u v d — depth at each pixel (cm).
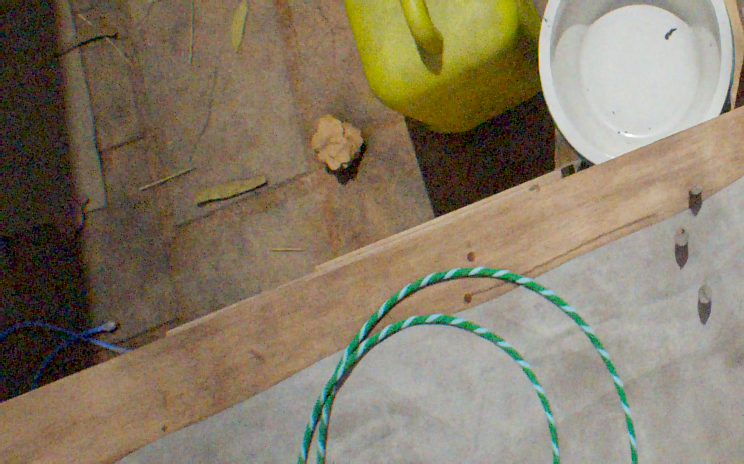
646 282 53.1
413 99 99.6
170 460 52.6
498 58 100.5
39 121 130.3
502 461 52.6
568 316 53.1
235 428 52.7
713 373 52.8
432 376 52.9
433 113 107.3
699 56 106.0
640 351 53.0
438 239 53.5
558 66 101.5
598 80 106.2
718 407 52.7
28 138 130.1
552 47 99.9
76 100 130.4
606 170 53.8
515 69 107.9
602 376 52.9
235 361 53.1
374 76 98.0
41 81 130.6
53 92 130.5
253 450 52.6
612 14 106.7
